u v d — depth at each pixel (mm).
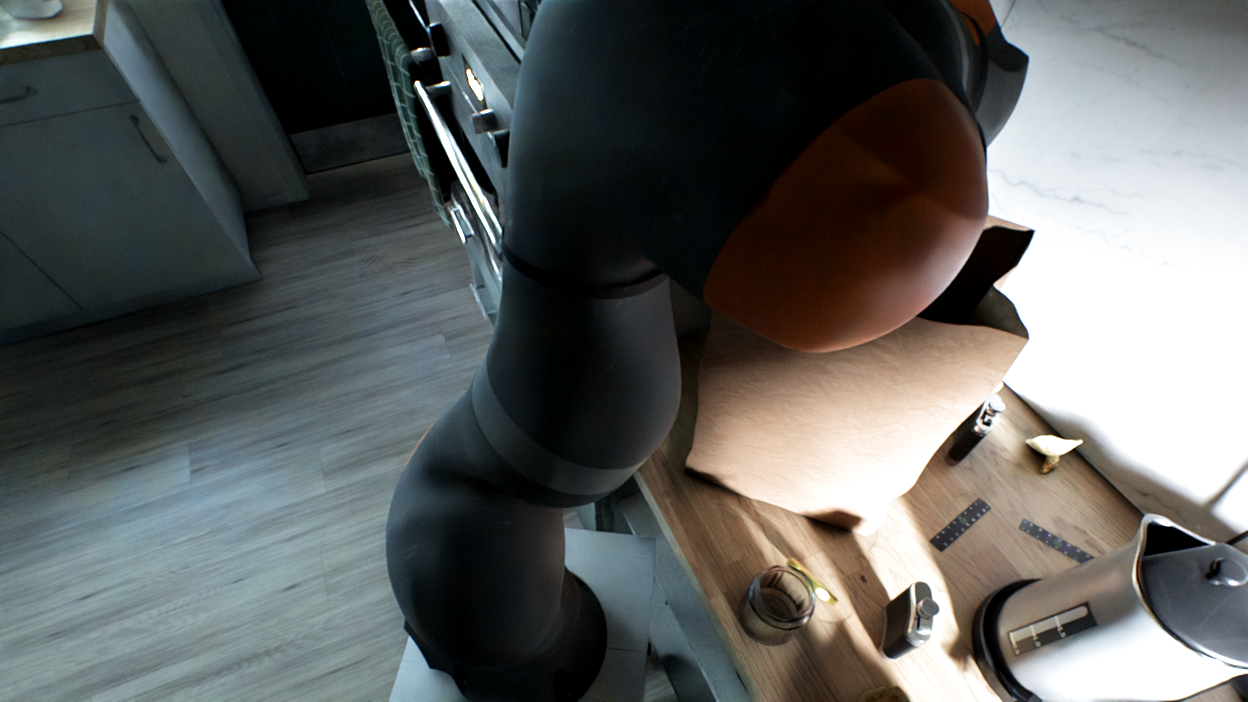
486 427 368
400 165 2817
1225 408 637
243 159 2447
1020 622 612
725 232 228
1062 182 711
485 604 475
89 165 1800
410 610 486
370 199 2666
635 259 291
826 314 240
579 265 288
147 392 2043
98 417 1983
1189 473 692
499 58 726
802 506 738
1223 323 613
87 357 2135
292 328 2214
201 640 1569
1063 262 743
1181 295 639
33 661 1540
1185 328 646
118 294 2129
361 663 1535
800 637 676
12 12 1639
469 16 795
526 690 740
